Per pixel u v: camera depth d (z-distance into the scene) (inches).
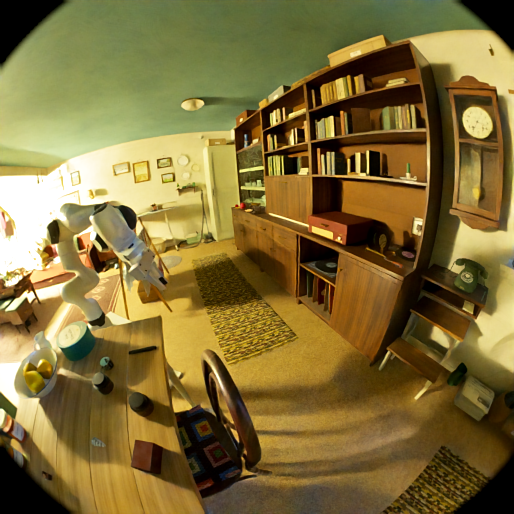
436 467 11.75
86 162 102.11
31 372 9.73
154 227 147.52
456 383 27.96
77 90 29.08
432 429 21.51
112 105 51.45
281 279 84.05
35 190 82.27
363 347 46.42
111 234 17.21
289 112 66.03
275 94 64.07
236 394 12.52
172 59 35.82
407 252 42.20
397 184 44.65
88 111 46.29
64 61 13.48
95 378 14.55
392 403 32.85
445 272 34.69
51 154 65.73
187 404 38.60
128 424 11.93
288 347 57.12
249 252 113.48
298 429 32.24
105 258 121.60
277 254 82.18
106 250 19.36
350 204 62.89
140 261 20.10
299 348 56.30
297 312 72.91
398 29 17.24
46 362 13.26
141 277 19.89
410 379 37.45
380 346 41.62
